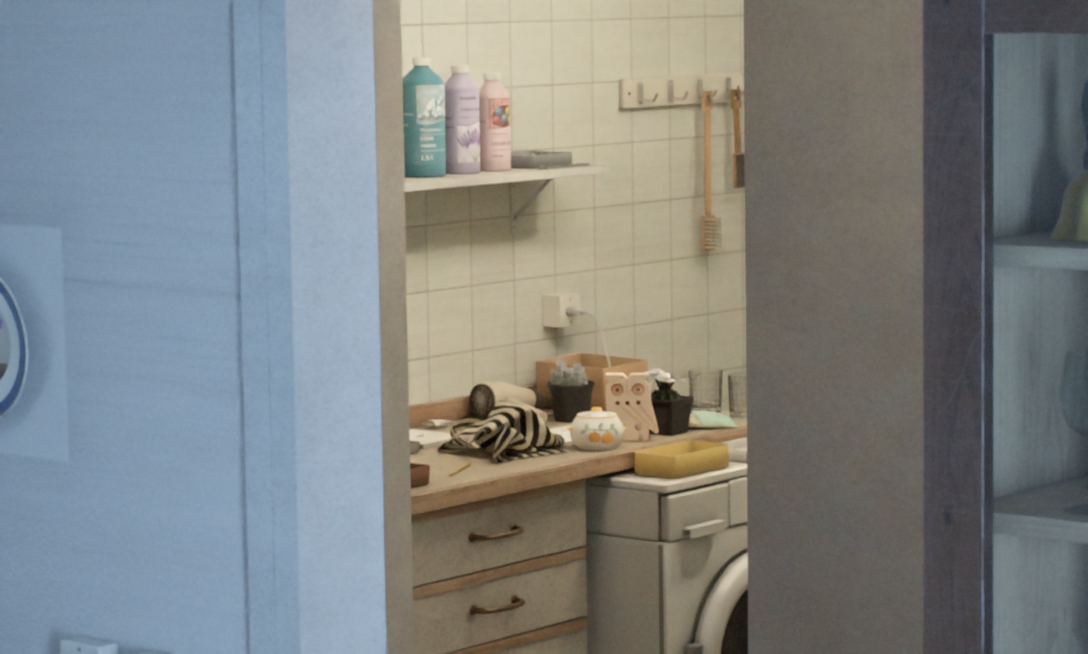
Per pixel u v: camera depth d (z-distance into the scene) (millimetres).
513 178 6628
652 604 6243
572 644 6259
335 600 3492
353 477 3504
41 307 3704
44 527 3740
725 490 6349
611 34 7184
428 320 6737
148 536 3618
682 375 7480
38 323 3711
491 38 6847
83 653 3666
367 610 3535
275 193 3409
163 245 3554
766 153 4859
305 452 3439
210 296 3511
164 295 3561
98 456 3663
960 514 2532
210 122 3484
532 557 6141
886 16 4651
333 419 3472
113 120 3589
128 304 3603
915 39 4613
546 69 7004
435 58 6704
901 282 4675
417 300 6705
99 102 3602
